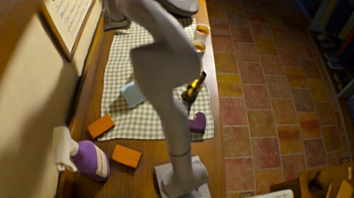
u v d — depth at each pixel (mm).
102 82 787
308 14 2311
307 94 1757
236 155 1505
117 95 756
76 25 660
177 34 226
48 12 466
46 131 514
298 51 2031
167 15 235
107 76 798
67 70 638
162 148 659
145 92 227
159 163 635
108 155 648
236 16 2289
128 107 731
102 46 882
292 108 1688
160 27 227
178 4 876
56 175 549
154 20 231
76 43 660
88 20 782
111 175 615
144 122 702
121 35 911
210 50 860
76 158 441
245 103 1723
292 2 2526
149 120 705
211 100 742
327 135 1542
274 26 2223
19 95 397
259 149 1520
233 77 1855
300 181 967
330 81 1800
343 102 1635
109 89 769
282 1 2517
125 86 759
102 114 718
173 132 313
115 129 691
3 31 65
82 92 696
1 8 63
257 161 1474
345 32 1633
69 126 623
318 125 1596
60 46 564
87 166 472
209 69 810
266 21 2263
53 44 538
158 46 224
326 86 1803
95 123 682
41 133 488
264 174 1421
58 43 552
